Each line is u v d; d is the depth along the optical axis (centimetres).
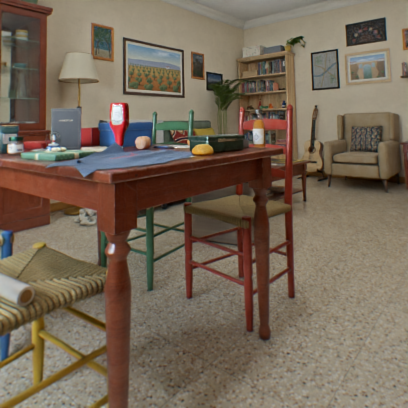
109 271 87.0
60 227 298.4
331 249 234.2
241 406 106.0
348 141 500.9
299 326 146.8
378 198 383.9
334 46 541.6
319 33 557.9
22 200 292.1
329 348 132.2
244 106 623.6
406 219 300.9
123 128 149.9
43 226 302.5
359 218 307.0
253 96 629.7
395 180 478.8
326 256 222.3
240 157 121.2
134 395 111.2
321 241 250.2
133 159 100.2
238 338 139.5
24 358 130.1
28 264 106.3
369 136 469.0
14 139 135.1
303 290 178.1
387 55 490.5
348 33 528.0
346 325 146.9
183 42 522.5
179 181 106.3
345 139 504.4
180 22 520.0
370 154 434.4
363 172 427.8
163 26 492.2
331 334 140.9
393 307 160.2
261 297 139.1
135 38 451.8
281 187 378.0
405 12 480.3
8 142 147.0
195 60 540.3
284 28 598.2
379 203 360.8
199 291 179.3
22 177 124.3
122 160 97.8
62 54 373.2
